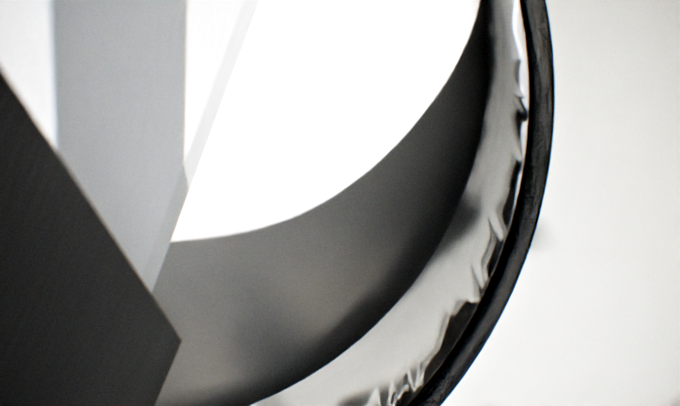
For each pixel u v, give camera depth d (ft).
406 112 0.410
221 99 0.257
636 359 0.571
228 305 0.416
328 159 0.411
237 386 0.421
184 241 0.417
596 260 0.566
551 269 0.566
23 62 0.189
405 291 0.424
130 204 0.230
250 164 0.416
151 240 0.242
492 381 0.572
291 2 0.408
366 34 0.407
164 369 0.260
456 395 0.573
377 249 0.415
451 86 0.410
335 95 0.410
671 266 0.566
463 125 0.413
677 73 0.557
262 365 0.420
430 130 0.411
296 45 0.410
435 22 0.407
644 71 0.557
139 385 0.232
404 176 0.412
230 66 0.254
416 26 0.407
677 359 0.571
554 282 0.567
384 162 0.411
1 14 0.181
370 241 0.415
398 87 0.409
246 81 0.414
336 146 0.411
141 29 0.214
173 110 0.233
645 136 0.560
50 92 0.198
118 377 0.203
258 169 0.415
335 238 0.414
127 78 0.216
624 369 0.571
